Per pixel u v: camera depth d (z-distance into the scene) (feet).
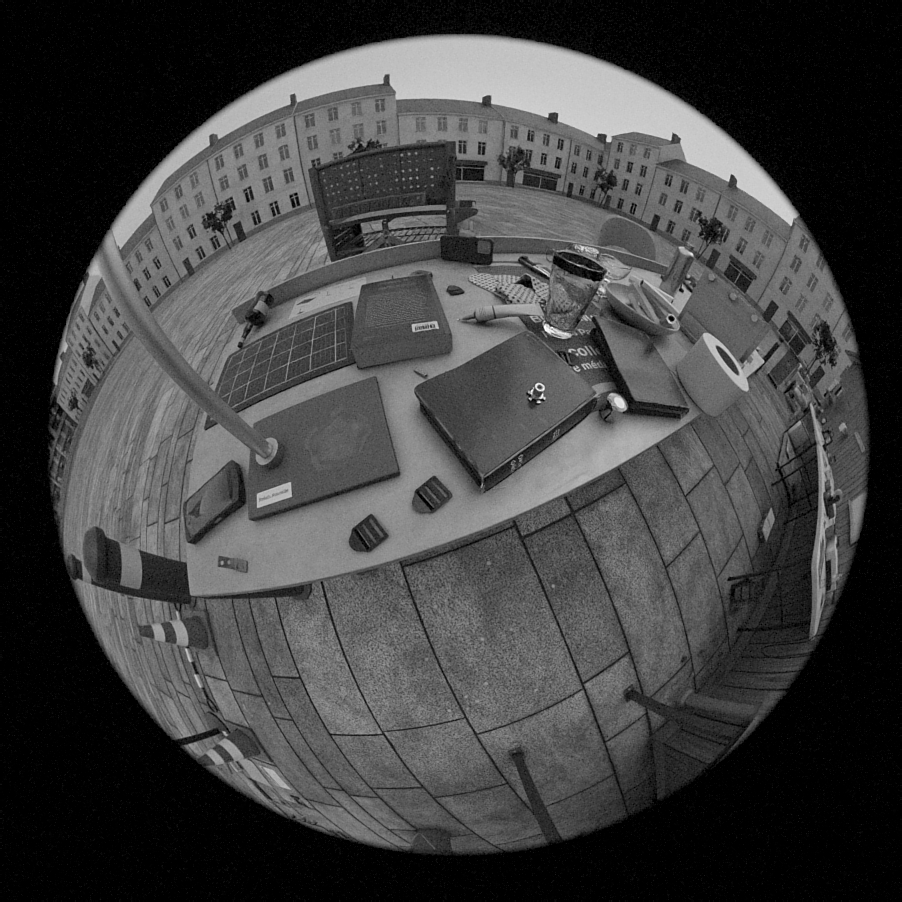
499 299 1.508
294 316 1.494
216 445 0.940
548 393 0.945
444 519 0.818
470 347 1.236
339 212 2.145
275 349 1.284
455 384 0.966
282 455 0.870
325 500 0.836
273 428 0.945
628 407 0.935
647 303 1.232
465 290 1.566
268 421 0.964
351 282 1.715
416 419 1.012
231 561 0.656
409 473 0.897
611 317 1.507
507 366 1.009
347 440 0.917
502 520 0.818
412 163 1.724
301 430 0.939
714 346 0.912
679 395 0.990
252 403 1.061
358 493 0.855
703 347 0.942
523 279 1.586
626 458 0.932
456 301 1.480
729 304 0.986
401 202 2.156
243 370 1.208
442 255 1.860
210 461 0.892
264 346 1.317
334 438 0.918
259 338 1.379
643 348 1.153
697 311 1.371
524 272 1.792
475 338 1.276
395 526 0.802
